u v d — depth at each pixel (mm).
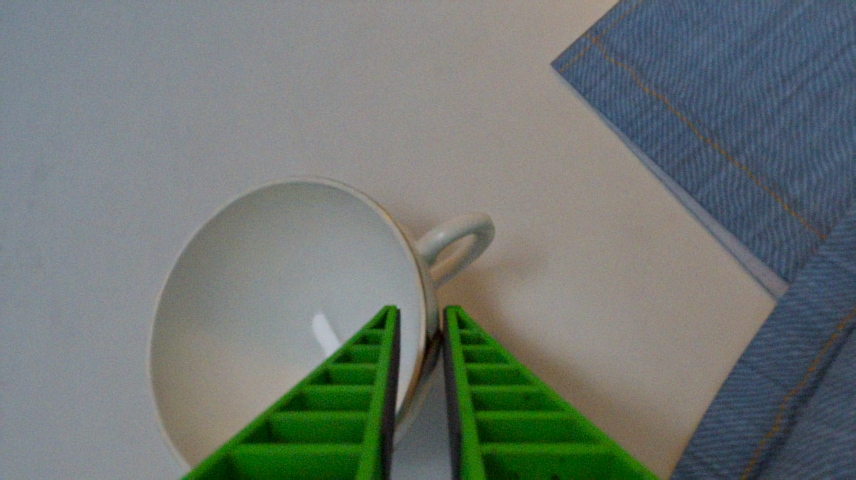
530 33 233
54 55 337
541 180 216
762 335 175
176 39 305
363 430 109
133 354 263
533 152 220
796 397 169
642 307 193
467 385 122
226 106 281
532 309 206
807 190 182
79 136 313
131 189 289
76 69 327
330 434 109
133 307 270
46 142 321
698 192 193
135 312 269
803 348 171
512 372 132
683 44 207
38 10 354
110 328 272
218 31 296
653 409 185
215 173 273
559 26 229
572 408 113
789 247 180
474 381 133
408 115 244
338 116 256
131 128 300
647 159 203
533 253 211
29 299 295
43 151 320
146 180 287
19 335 291
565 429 110
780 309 174
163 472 242
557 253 208
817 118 185
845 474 142
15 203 317
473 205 223
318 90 264
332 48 267
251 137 271
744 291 184
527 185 218
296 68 272
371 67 257
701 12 207
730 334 182
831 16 192
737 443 172
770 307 180
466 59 241
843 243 169
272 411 111
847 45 187
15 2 364
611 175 208
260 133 269
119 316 272
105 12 331
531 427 110
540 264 209
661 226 198
